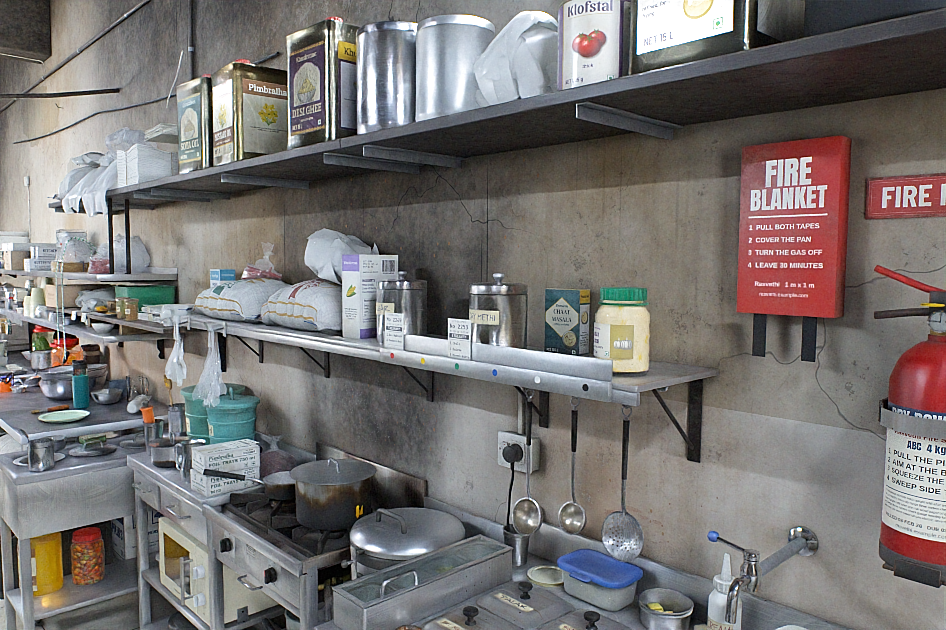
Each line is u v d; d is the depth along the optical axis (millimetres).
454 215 1978
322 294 2054
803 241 1247
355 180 2318
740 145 1371
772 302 1292
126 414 3393
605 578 1500
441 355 1585
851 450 1251
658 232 1512
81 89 4463
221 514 2185
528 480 1633
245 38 2826
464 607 1480
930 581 1025
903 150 1168
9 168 6101
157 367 3716
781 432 1341
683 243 1471
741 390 1394
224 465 2340
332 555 1905
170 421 3226
